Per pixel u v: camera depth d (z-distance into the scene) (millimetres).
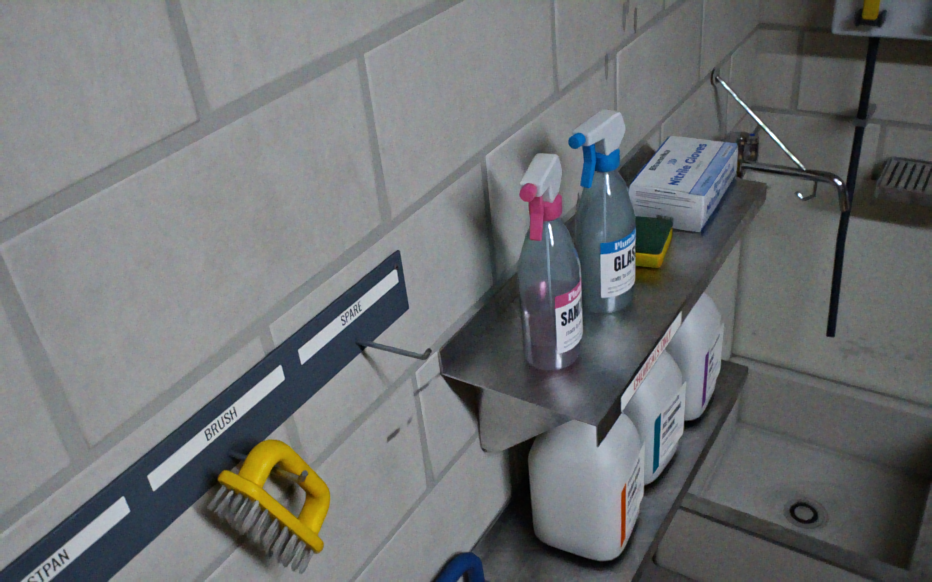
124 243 651
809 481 2311
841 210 1749
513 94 1097
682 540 2082
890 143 1942
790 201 2139
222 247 736
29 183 576
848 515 2202
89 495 675
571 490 1219
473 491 1255
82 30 584
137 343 682
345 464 962
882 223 2037
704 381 1464
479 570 1253
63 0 568
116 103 618
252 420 807
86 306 635
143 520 720
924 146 1905
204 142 694
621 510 1220
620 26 1327
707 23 1669
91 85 599
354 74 830
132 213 651
